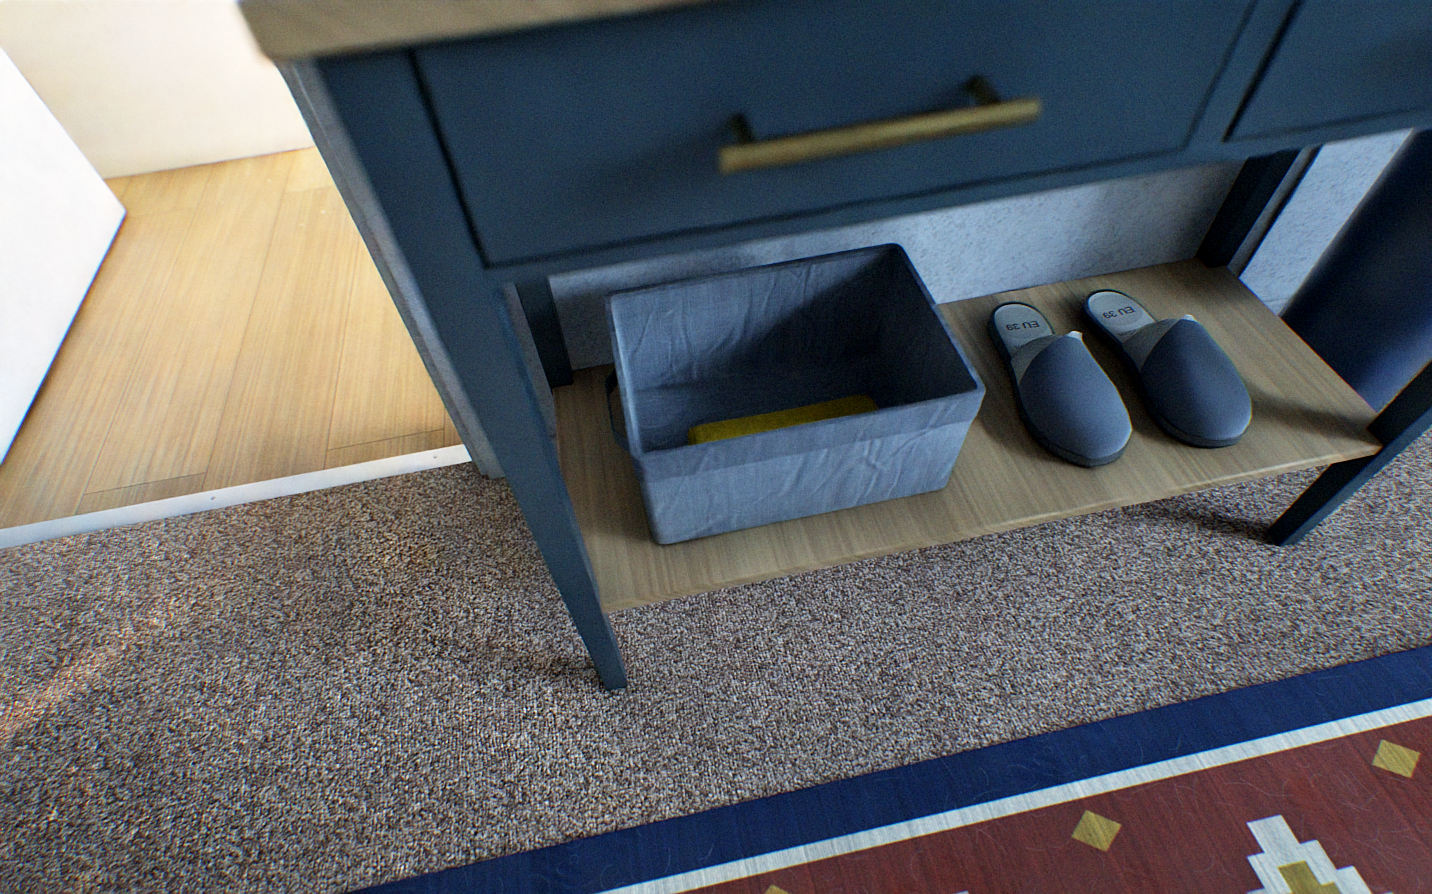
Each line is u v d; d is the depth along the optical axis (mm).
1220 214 988
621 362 760
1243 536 1014
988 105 365
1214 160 463
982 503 813
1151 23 383
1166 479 819
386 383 1290
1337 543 999
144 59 1597
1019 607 969
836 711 900
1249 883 763
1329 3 394
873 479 778
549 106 356
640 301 832
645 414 914
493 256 413
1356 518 1021
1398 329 918
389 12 297
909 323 843
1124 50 392
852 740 878
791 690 919
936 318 770
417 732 913
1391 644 911
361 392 1280
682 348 898
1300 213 1064
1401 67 434
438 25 304
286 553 1085
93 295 1490
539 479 574
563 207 398
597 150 377
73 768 909
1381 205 879
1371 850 775
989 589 987
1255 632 930
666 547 802
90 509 1155
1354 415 858
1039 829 804
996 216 960
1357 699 869
